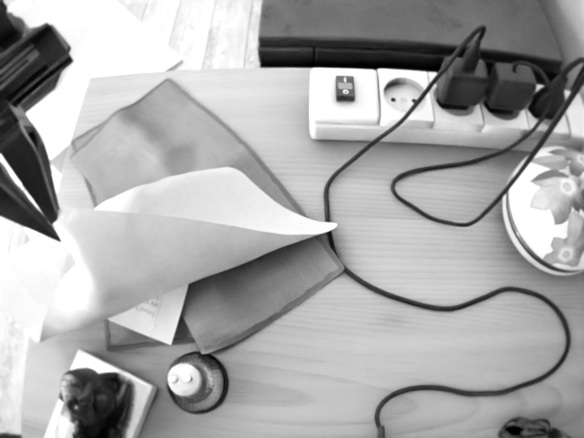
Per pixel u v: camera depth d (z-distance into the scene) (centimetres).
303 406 33.9
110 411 30.9
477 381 33.7
